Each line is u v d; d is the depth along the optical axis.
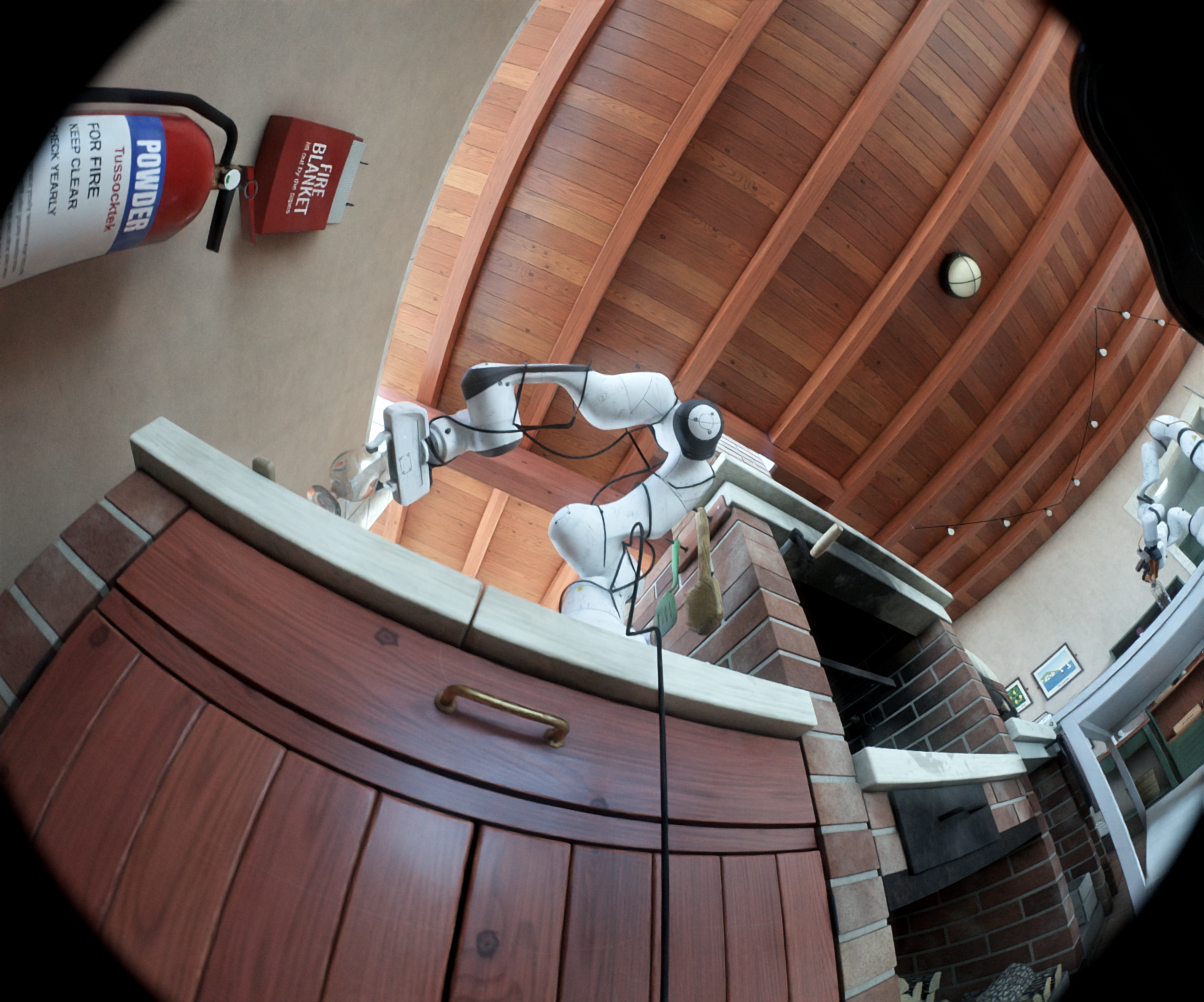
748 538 0.893
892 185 1.292
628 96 1.237
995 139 0.888
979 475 2.182
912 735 1.092
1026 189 1.040
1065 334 1.361
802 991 0.197
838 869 0.331
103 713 0.138
